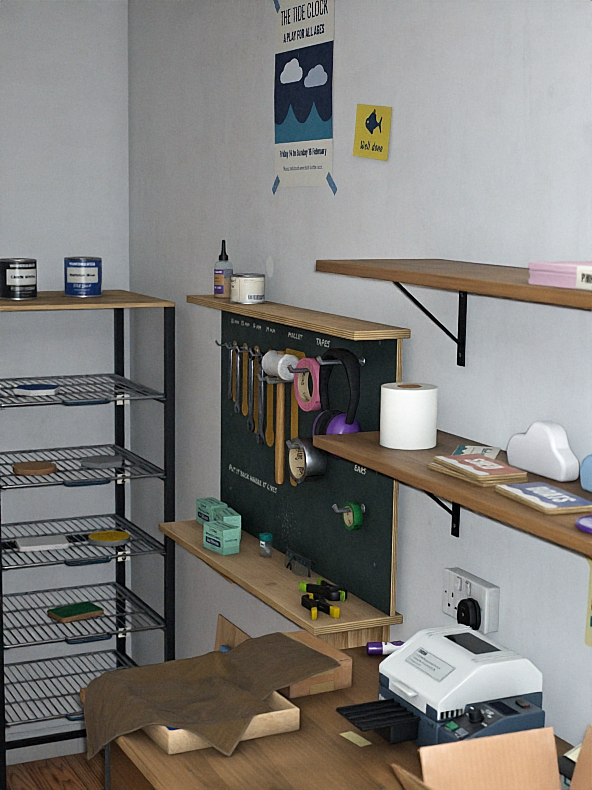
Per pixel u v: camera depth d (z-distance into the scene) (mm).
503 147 2330
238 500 3406
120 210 4135
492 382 2400
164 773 2076
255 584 2932
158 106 3861
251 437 3310
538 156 2241
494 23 2335
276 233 3187
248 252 3341
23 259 3719
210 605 3705
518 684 2173
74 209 4073
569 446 2136
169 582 3840
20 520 4142
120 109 4089
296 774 2080
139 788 2215
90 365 4166
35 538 3856
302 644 2500
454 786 1620
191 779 2057
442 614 2599
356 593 2852
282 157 3130
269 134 3192
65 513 4201
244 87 3308
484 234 2398
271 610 3333
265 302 3208
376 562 2764
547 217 2228
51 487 4170
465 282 1992
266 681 2355
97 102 4056
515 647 2381
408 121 2613
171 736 2139
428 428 2369
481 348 2426
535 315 2273
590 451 2159
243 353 3326
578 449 2187
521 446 2192
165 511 3815
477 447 2382
